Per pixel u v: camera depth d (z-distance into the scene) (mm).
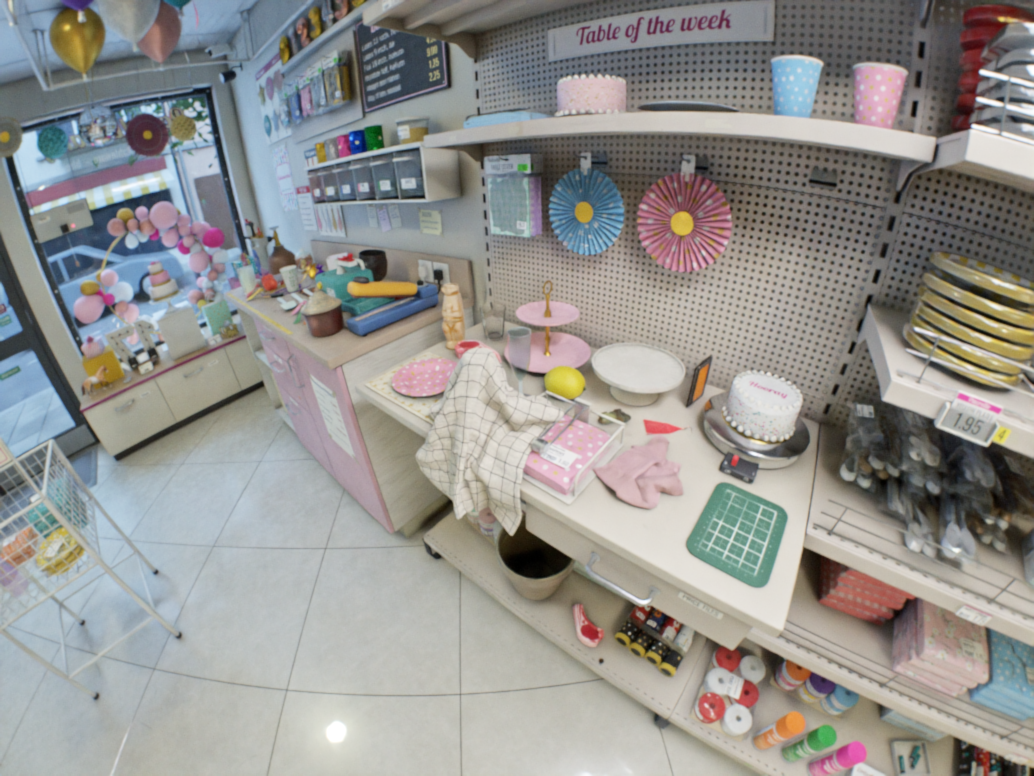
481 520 1342
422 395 873
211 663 1069
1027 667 332
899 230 486
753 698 775
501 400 679
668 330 970
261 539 1566
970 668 379
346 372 1117
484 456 687
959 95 296
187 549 1491
